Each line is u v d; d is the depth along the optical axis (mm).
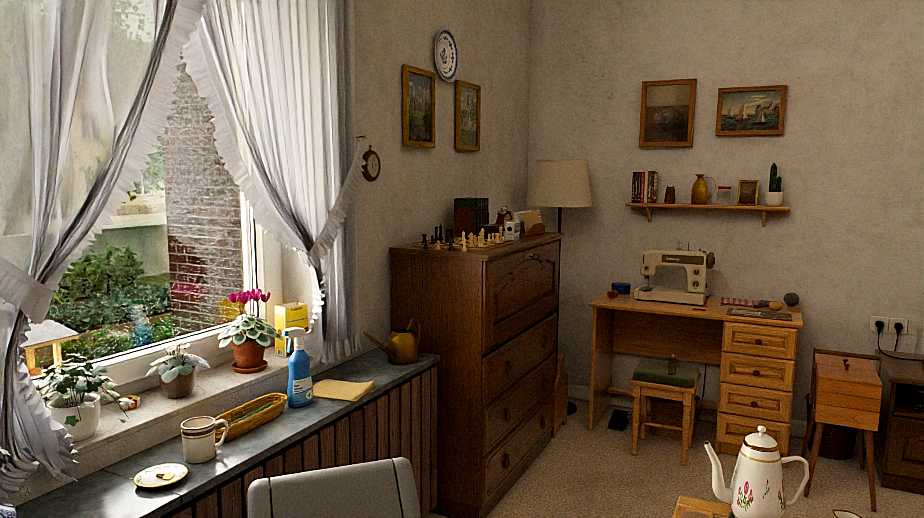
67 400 1583
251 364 2097
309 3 2125
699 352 3780
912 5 3170
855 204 3378
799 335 3574
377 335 2685
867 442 2851
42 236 1375
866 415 2820
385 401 2258
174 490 1491
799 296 3549
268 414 1886
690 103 3635
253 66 1912
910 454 2977
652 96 3730
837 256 3444
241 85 1851
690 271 3505
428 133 2922
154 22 1532
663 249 3617
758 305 3418
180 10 1632
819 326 3524
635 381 3288
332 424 2046
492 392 2662
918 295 3307
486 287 2541
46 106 1336
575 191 3667
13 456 1340
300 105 2089
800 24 3386
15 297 1309
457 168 3244
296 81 2085
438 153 3053
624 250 3945
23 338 1360
